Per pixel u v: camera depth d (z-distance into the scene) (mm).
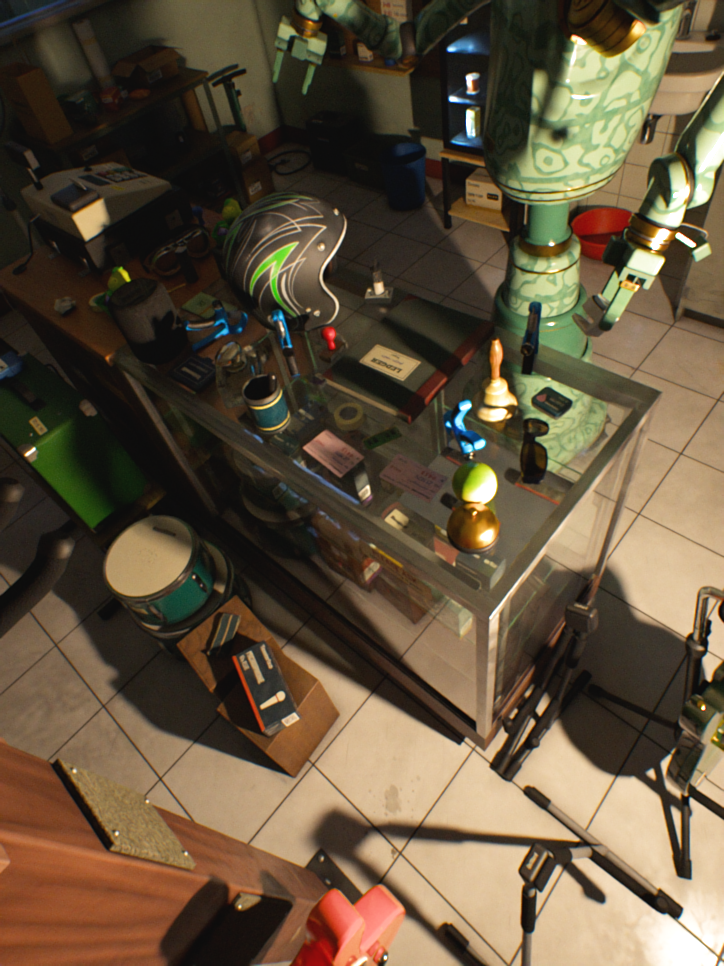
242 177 3512
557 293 1483
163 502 1935
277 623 1878
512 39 1101
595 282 2677
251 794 1579
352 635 1629
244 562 2039
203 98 3591
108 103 2865
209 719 1721
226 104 3717
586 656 1666
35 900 418
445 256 2985
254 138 3480
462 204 3082
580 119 1070
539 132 1109
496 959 1299
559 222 1385
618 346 2403
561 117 1068
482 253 2952
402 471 1041
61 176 1674
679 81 2019
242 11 3531
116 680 1842
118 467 1758
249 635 1553
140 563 1619
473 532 896
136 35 3170
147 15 3167
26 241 3222
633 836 1395
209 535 2133
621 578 1792
